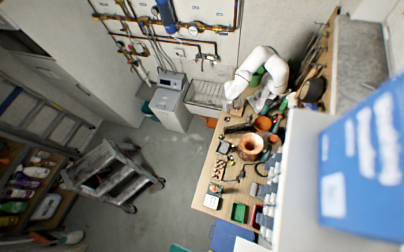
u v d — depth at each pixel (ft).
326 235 1.013
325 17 3.160
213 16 3.705
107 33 5.078
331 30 2.697
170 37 4.472
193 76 5.775
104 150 4.594
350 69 1.966
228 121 4.037
